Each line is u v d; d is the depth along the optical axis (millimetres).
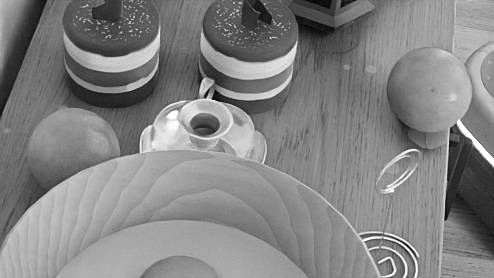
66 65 1068
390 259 990
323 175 1046
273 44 1038
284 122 1082
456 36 2358
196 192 928
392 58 1149
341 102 1105
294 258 919
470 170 1986
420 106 1033
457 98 1034
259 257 922
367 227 1012
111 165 901
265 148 1025
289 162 1052
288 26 1055
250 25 1047
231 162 916
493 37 2367
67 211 891
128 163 907
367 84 1123
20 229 855
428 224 1020
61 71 1099
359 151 1067
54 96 1078
